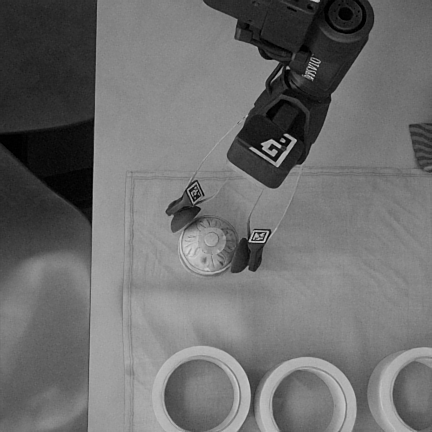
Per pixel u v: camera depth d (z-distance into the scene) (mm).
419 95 893
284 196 846
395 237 847
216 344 800
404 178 865
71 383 1054
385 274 836
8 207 1035
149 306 797
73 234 1083
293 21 517
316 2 502
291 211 843
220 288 810
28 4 1196
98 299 800
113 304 800
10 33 1184
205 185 840
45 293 1090
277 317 813
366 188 858
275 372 750
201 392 778
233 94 870
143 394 781
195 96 865
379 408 764
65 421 1037
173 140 850
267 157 595
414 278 838
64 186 1188
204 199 760
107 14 879
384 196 858
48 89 1147
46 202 1033
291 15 511
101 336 791
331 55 545
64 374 1059
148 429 773
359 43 533
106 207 824
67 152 1600
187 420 777
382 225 849
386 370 761
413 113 886
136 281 804
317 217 844
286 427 784
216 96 868
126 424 772
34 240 1084
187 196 748
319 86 592
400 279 836
